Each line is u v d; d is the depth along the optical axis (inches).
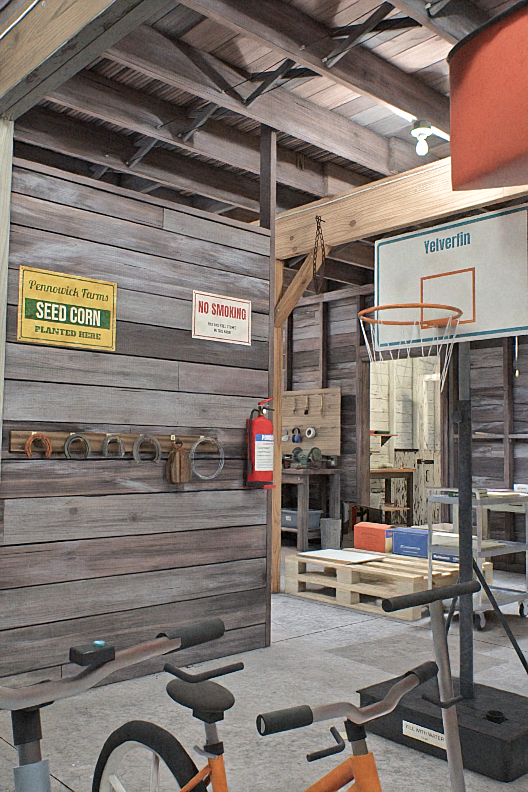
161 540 146.88
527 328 106.80
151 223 148.63
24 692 33.17
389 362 445.77
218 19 126.80
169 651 39.60
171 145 184.20
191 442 151.93
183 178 209.11
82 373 136.56
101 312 139.78
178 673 37.37
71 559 133.47
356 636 175.11
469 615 116.04
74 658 35.40
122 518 141.03
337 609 204.20
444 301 117.66
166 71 147.22
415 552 228.15
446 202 184.84
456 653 161.72
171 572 148.18
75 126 186.42
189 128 176.05
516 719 106.53
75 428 135.16
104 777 71.19
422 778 99.98
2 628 124.35
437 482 414.62
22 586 127.09
